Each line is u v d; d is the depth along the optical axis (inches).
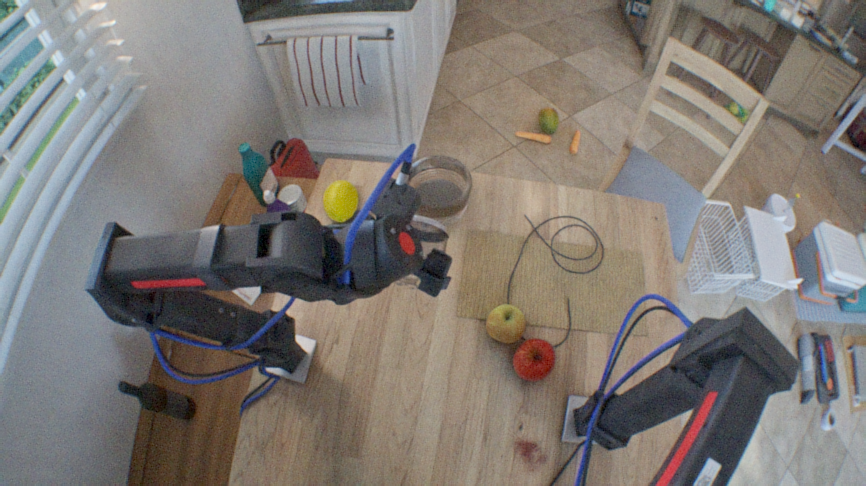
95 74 24.49
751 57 81.34
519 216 32.54
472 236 31.54
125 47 25.50
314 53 48.21
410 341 27.56
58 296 23.14
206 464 32.14
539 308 28.36
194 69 38.77
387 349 27.29
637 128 49.10
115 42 22.06
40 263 18.16
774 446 42.76
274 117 62.54
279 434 24.06
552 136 78.14
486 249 30.93
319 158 73.79
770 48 66.37
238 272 13.24
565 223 32.12
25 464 15.77
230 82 47.34
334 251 15.09
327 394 25.65
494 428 24.28
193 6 34.20
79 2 17.66
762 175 74.13
